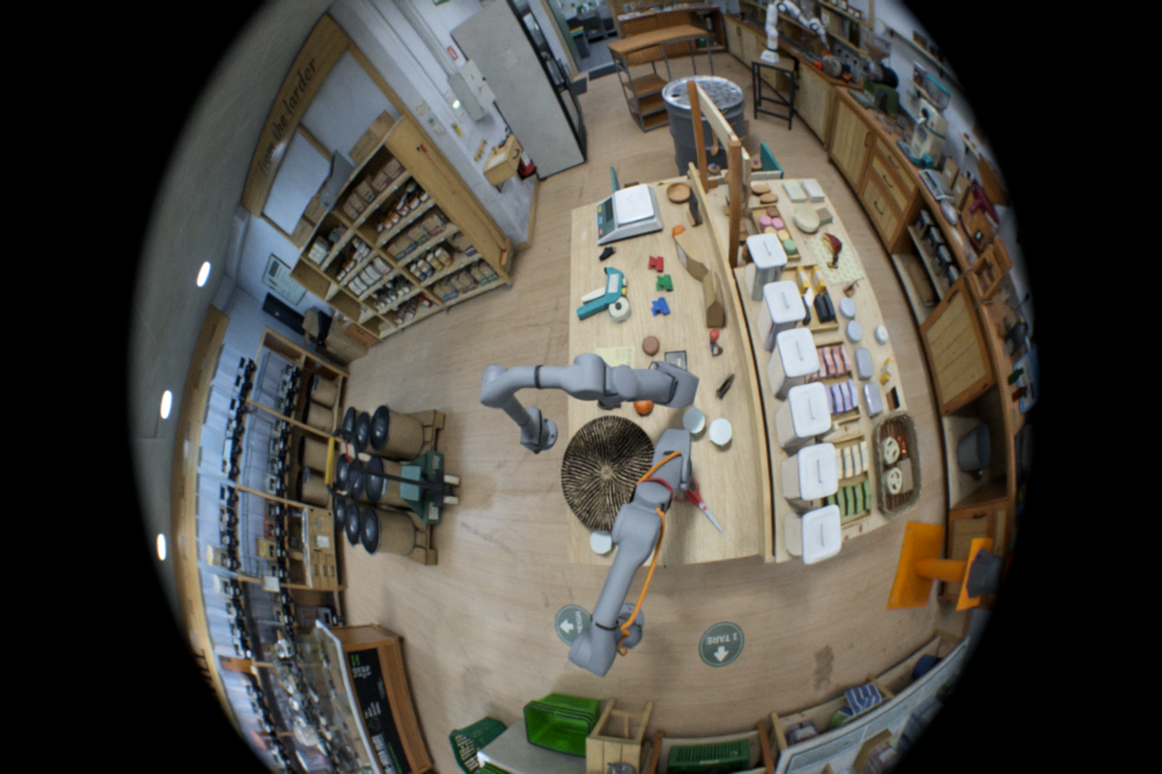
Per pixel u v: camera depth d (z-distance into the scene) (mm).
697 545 779
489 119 2134
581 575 1688
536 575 1788
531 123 2448
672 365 744
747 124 1919
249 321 2435
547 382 589
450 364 2694
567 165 2940
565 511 1862
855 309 827
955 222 446
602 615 384
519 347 2414
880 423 637
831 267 907
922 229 831
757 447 744
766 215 1051
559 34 3378
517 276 2696
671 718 1137
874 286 1392
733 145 609
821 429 560
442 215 2027
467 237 2116
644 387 638
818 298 863
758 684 1025
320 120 1102
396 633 2028
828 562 1121
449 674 1720
